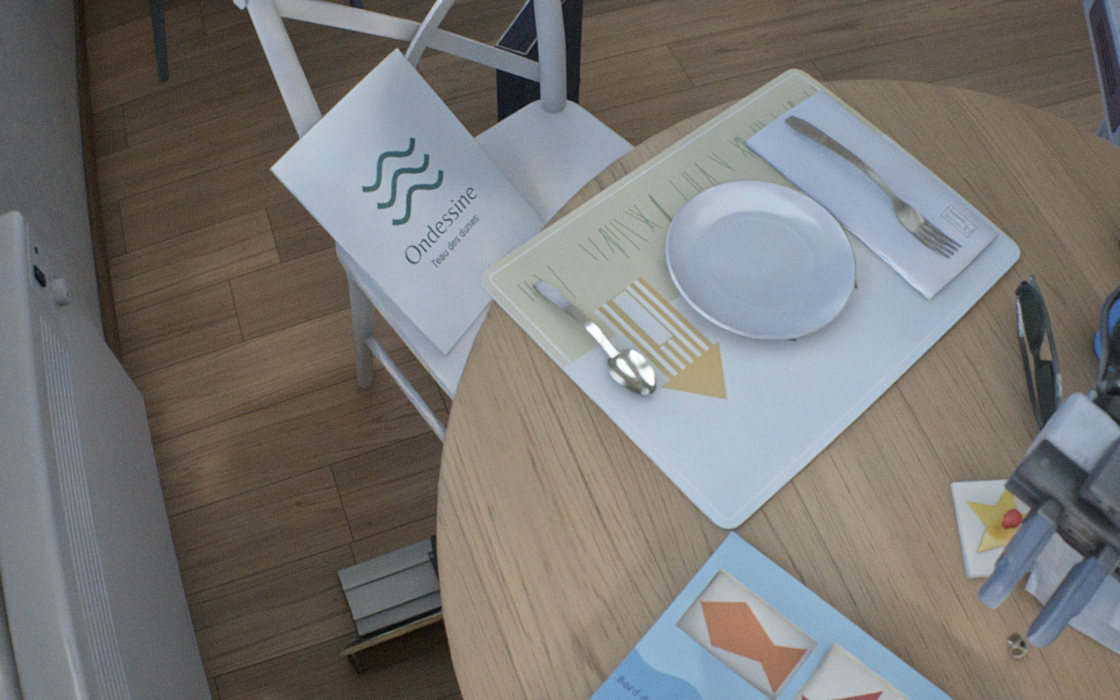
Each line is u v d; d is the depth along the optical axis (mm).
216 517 1473
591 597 676
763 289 791
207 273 1697
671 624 657
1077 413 465
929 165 879
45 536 805
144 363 1605
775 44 2008
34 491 824
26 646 752
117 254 1716
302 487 1502
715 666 642
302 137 1004
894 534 700
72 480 919
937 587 679
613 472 723
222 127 1870
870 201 841
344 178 1029
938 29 2061
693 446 730
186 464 1515
